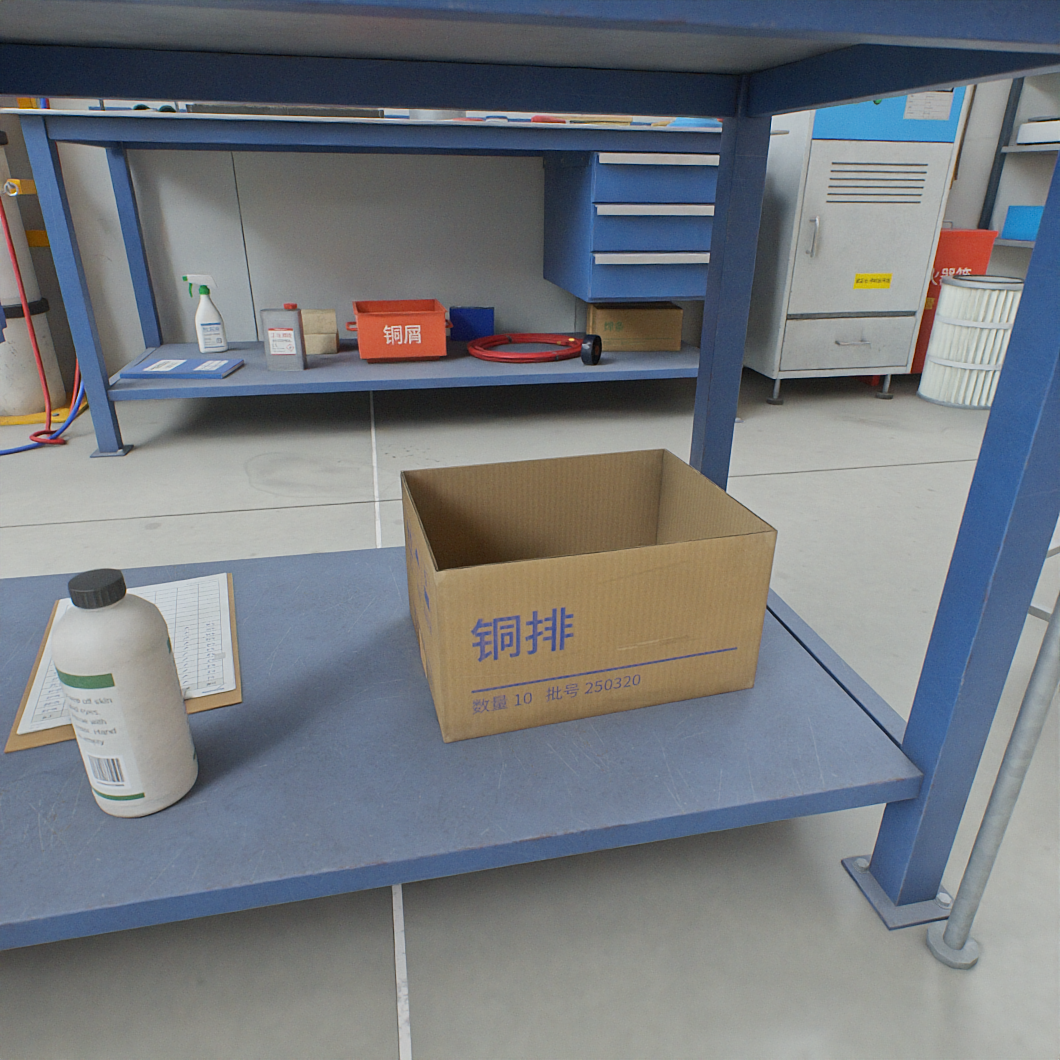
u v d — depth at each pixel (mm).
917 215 2481
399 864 648
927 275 2576
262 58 881
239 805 700
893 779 740
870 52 757
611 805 705
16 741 771
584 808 701
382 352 2371
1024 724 648
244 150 2448
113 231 2540
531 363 2428
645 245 2198
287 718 814
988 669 688
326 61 895
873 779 739
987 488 641
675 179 2140
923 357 2955
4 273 2274
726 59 881
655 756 766
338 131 1928
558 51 841
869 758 766
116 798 670
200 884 621
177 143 2402
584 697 805
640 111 989
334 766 748
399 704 837
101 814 688
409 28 724
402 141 1968
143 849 653
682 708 836
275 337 2255
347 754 764
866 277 2532
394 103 927
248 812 692
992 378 2622
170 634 953
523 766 751
